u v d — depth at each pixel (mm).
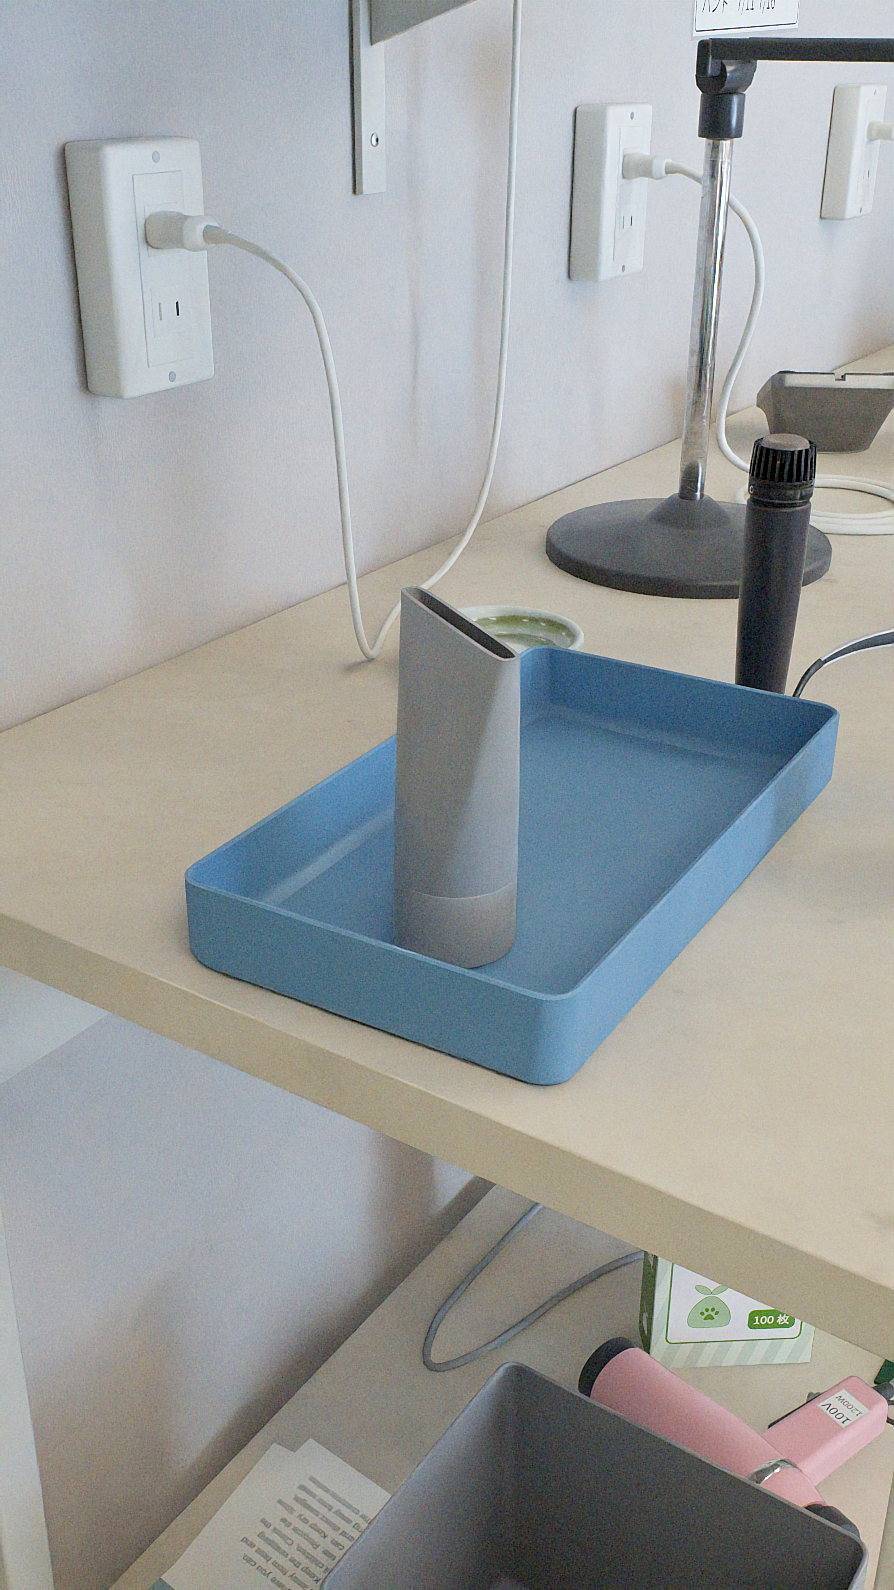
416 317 1039
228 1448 1205
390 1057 565
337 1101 577
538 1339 1269
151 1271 1060
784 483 750
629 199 1177
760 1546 923
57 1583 1061
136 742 809
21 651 821
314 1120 1189
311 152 912
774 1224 489
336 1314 1296
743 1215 492
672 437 1411
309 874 677
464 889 595
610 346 1271
